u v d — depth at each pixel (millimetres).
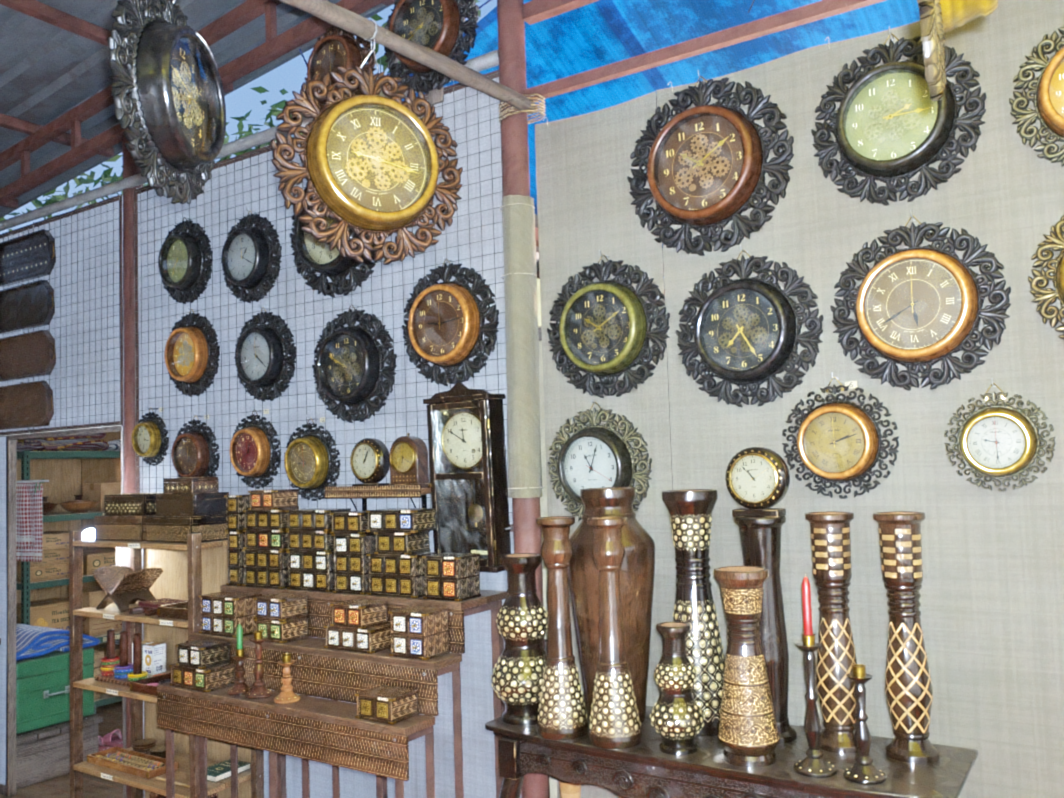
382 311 3217
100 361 4193
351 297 3304
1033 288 2061
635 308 2580
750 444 2453
